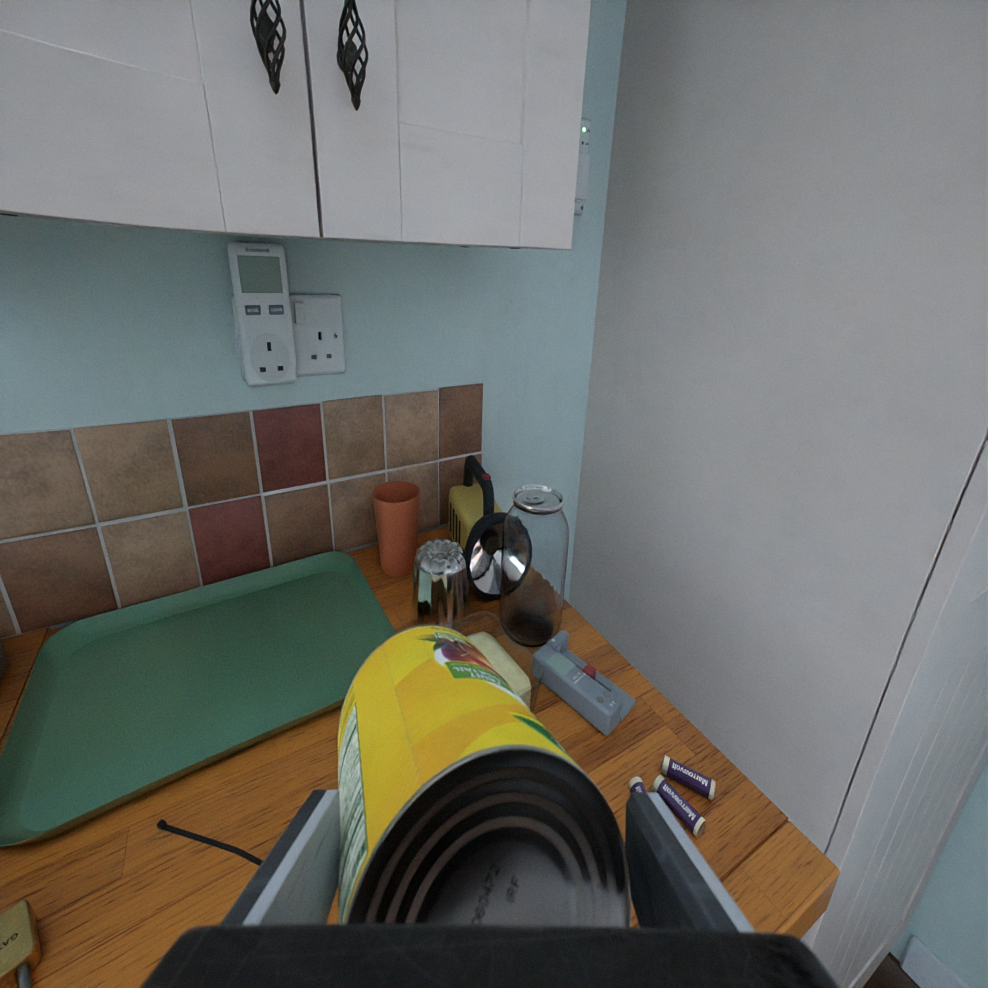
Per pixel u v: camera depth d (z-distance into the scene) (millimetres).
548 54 483
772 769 724
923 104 493
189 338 604
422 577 612
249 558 714
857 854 688
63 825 398
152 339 586
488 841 111
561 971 62
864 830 665
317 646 601
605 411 936
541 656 561
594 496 998
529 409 910
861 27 527
